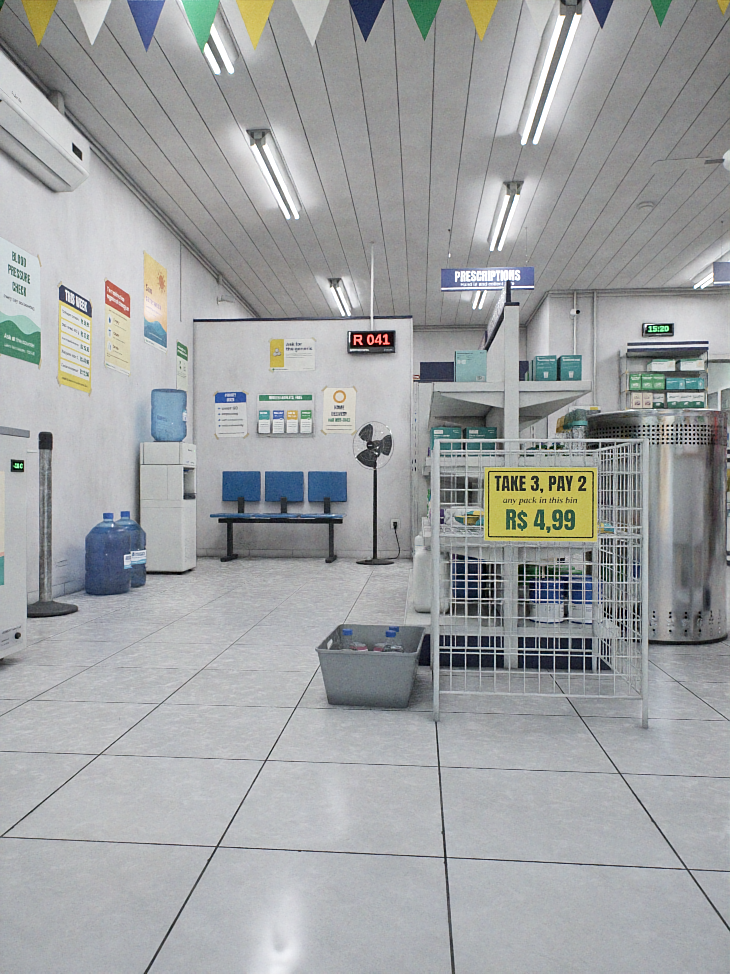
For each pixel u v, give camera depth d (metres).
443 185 5.316
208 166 5.015
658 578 2.968
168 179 5.229
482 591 3.121
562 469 1.938
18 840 1.305
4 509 2.525
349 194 5.483
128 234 5.208
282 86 4.015
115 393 4.992
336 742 1.808
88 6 3.052
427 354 9.898
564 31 3.436
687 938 1.027
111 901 1.113
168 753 1.731
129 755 1.718
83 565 4.525
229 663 2.618
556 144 4.682
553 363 2.595
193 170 5.079
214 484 6.689
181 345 6.362
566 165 4.985
